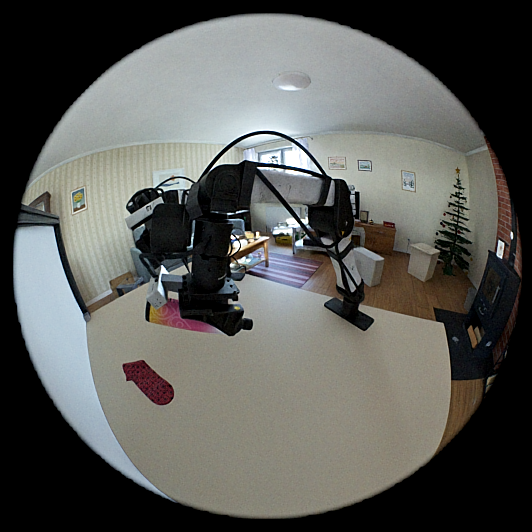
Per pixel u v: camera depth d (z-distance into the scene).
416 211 2.443
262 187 0.238
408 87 0.506
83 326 0.442
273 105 1.724
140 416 0.222
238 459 0.175
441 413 0.122
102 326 0.509
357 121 1.963
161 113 1.296
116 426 0.154
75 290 0.474
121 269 2.278
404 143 1.985
